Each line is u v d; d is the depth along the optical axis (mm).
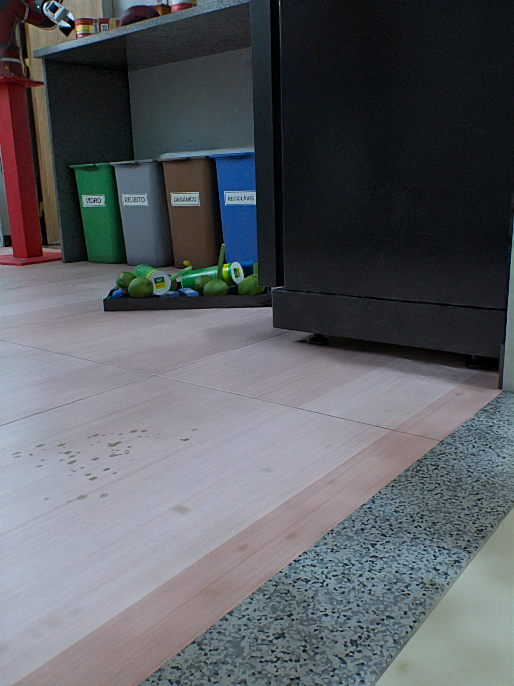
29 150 3021
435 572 516
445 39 969
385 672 412
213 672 416
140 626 462
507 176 953
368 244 1121
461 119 978
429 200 1036
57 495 667
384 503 630
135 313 1654
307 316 1235
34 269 2697
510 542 556
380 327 1140
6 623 470
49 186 3903
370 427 829
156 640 447
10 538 586
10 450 788
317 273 1200
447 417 856
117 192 2736
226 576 519
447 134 996
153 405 938
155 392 999
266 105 1195
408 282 1088
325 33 1090
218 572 524
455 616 463
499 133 948
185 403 943
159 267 2639
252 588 502
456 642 437
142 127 3047
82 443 804
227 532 585
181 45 2511
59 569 535
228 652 434
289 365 1129
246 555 548
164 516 617
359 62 1062
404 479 680
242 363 1151
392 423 841
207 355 1214
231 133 2722
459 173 997
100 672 419
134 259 2701
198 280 1769
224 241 2362
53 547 569
